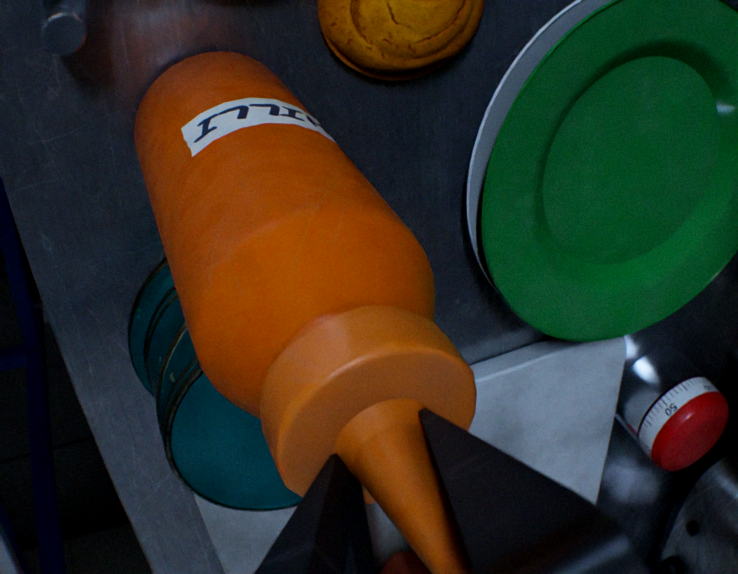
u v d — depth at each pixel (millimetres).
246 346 168
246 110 220
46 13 225
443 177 342
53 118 268
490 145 320
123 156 287
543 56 302
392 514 142
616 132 335
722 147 361
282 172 187
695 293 402
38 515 830
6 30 241
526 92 293
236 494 318
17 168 274
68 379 1362
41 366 1041
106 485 1544
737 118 345
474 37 305
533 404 437
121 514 1608
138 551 1564
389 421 151
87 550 1569
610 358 438
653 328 459
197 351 183
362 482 152
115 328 331
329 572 128
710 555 558
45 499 850
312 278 164
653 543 649
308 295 163
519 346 425
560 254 363
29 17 242
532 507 104
